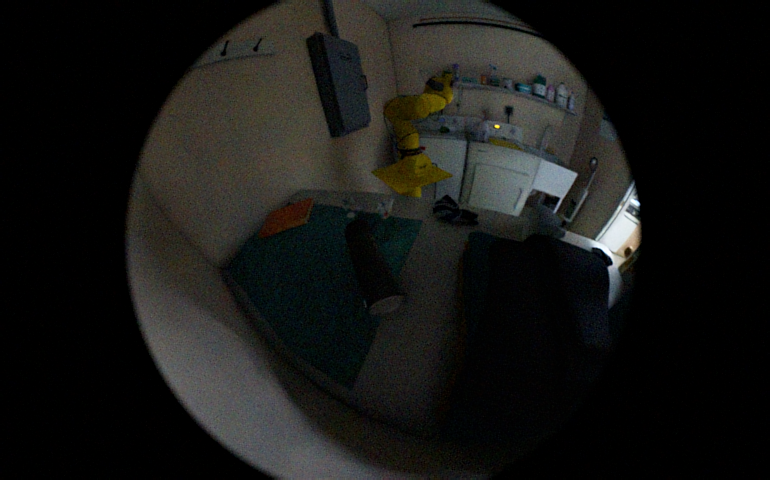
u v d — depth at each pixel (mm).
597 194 546
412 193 817
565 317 79
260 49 203
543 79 514
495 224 351
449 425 86
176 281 99
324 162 822
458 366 152
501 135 1091
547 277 116
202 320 103
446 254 316
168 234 148
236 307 257
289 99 469
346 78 587
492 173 1053
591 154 521
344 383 173
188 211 254
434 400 142
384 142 1456
